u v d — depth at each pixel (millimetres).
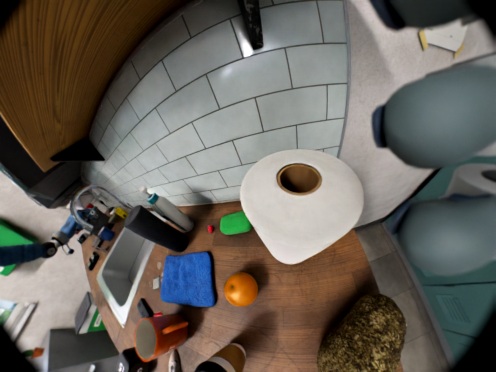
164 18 69
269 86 158
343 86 131
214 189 362
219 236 301
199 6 63
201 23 84
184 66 133
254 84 158
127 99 159
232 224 284
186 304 153
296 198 74
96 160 259
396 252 384
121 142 242
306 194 75
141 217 187
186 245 293
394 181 282
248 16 63
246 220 281
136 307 138
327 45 91
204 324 121
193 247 290
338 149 225
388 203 414
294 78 142
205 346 83
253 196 93
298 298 132
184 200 434
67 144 136
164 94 165
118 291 192
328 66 115
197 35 98
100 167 338
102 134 215
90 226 205
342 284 118
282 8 65
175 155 274
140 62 112
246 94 171
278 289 158
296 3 56
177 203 462
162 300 158
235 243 271
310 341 65
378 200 389
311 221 60
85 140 210
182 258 253
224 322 123
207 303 152
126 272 348
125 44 72
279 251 88
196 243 299
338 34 73
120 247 384
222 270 220
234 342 89
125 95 151
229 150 257
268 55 122
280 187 89
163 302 160
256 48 114
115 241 386
